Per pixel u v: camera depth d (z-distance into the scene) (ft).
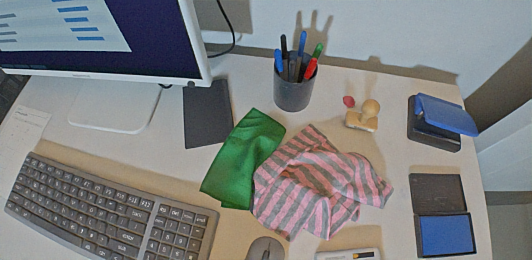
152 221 1.137
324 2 1.471
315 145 1.334
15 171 1.292
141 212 1.139
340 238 1.146
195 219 1.145
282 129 1.439
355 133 1.454
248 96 1.600
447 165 1.328
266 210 1.169
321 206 1.105
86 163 1.349
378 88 1.630
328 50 1.834
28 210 1.127
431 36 1.516
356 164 1.204
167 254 1.045
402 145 1.406
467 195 1.224
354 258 1.040
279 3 1.536
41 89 1.660
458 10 1.294
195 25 0.933
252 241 1.147
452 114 1.276
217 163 1.357
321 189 1.145
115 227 1.099
